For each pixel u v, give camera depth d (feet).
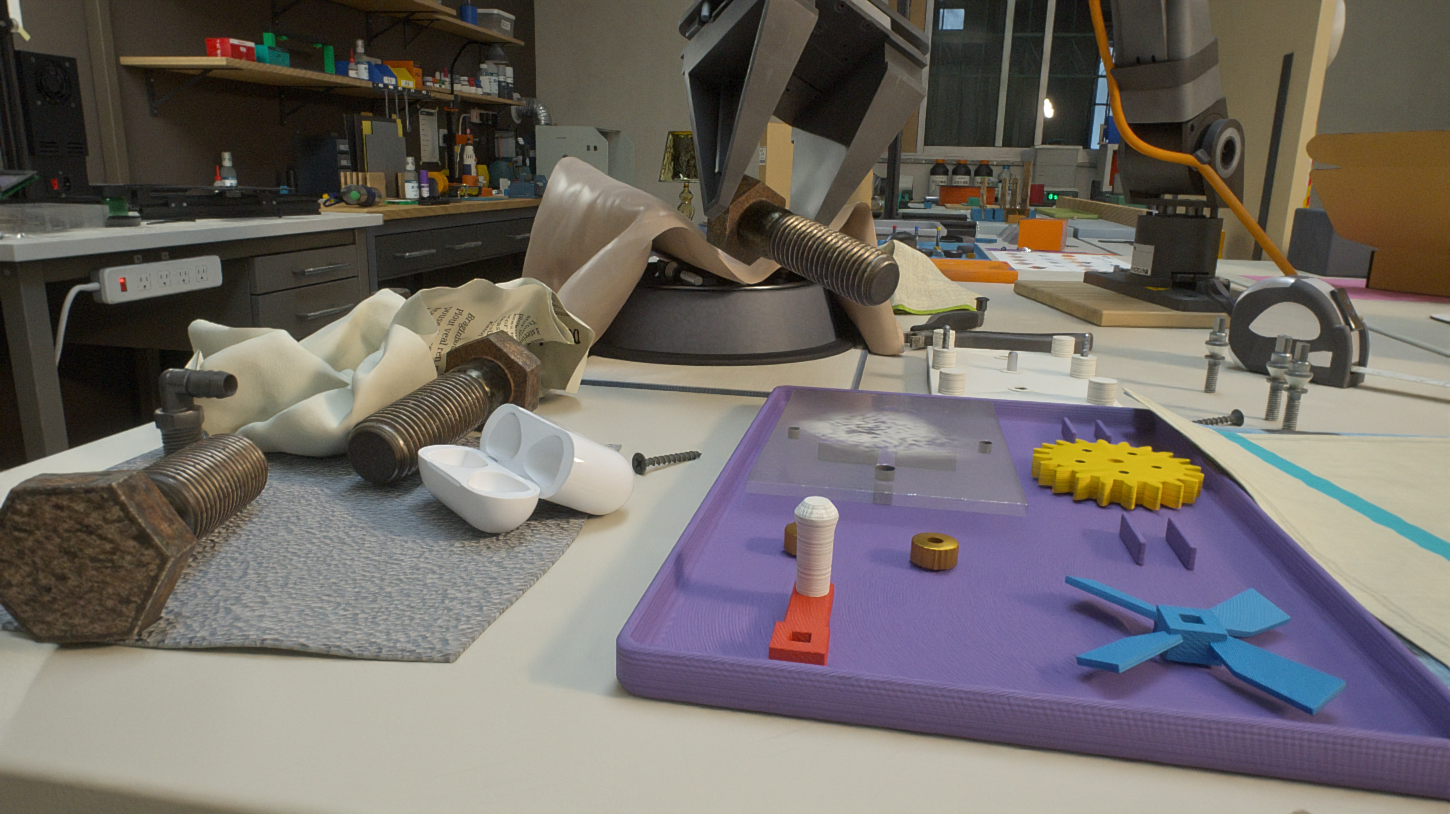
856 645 0.704
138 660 0.678
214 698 0.633
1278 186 4.381
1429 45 13.812
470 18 13.043
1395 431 1.388
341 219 6.836
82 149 5.784
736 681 0.623
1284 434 1.341
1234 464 1.116
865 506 0.996
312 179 10.109
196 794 0.543
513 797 0.542
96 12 7.413
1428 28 13.766
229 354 1.119
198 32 8.649
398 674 0.668
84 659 0.677
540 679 0.666
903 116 1.433
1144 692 0.650
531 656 0.696
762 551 0.872
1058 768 0.580
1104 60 2.349
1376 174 2.957
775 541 0.897
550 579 0.826
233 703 0.628
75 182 5.792
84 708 0.618
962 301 2.419
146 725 0.601
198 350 1.141
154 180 8.262
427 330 1.135
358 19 11.095
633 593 0.803
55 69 5.570
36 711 0.613
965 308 2.503
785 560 0.854
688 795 0.547
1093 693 0.647
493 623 0.745
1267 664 0.647
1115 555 0.883
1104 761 0.588
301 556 0.853
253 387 1.133
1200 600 0.793
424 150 12.788
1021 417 1.350
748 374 1.624
